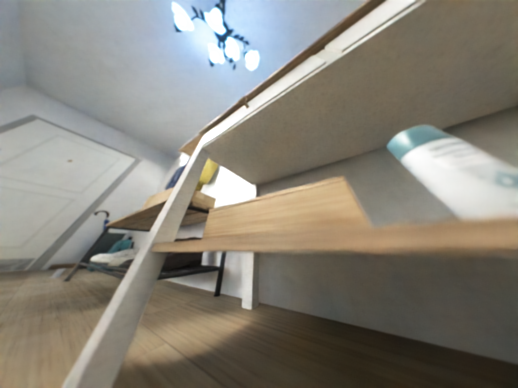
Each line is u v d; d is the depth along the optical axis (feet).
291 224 0.580
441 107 1.018
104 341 0.531
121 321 0.582
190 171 1.175
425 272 0.893
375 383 0.530
